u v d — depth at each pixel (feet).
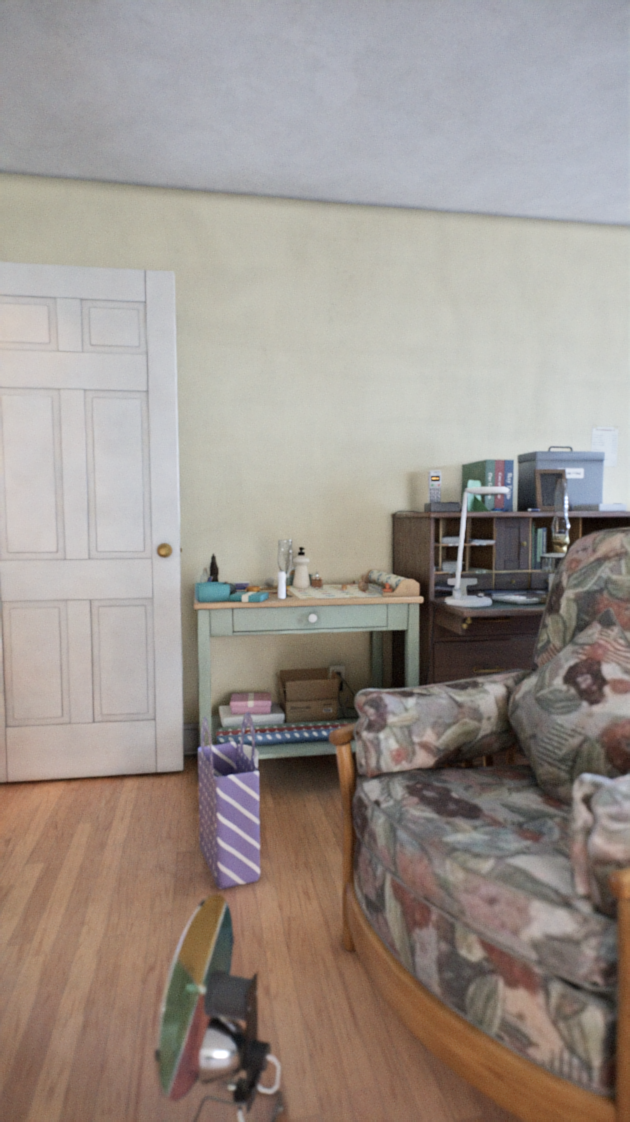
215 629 7.453
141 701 8.497
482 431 9.794
